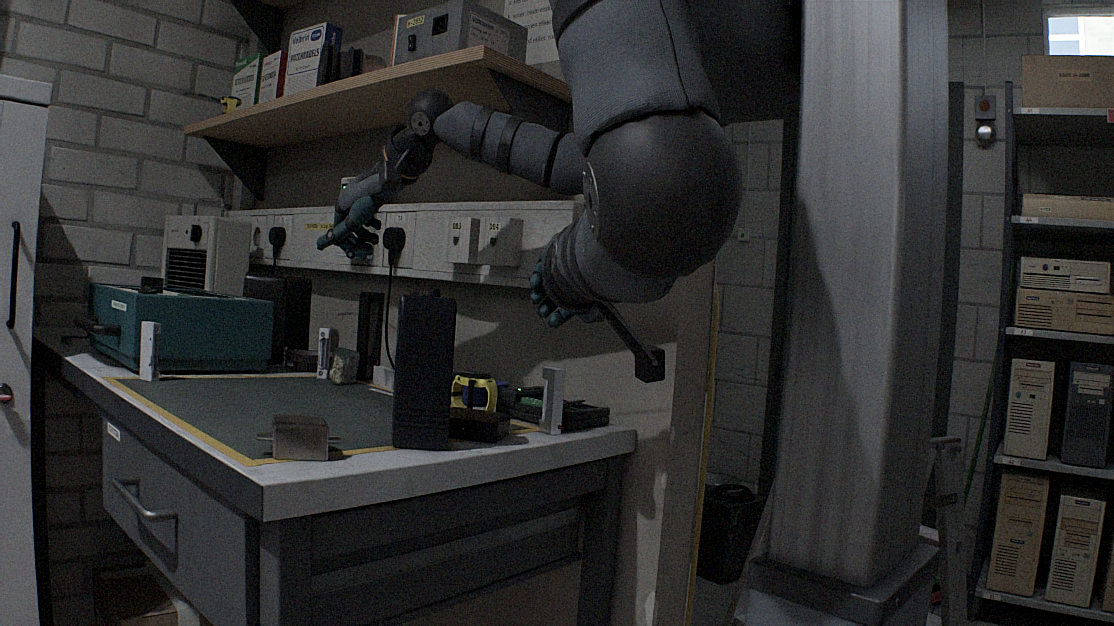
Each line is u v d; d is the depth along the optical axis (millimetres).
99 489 1420
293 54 1362
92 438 1405
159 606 1239
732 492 2971
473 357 1170
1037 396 2384
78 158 1347
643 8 343
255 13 1567
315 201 1491
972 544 2920
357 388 1061
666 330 949
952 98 3056
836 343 424
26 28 1217
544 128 845
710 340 1015
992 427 2471
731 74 499
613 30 342
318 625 624
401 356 703
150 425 690
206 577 613
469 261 1067
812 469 431
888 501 411
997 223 2920
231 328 1029
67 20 1291
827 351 428
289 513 547
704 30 459
